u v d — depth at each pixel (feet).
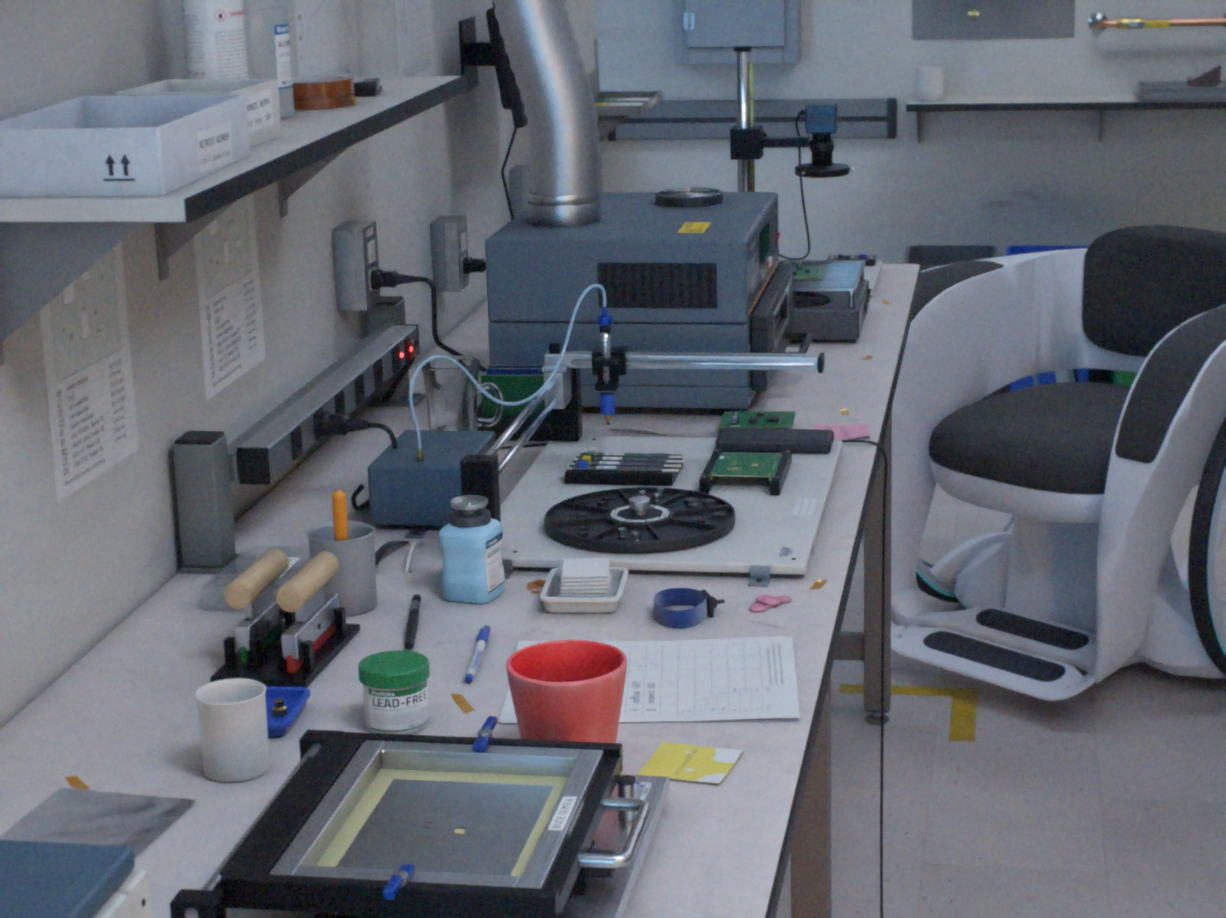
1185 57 21.994
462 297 12.723
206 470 8.269
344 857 5.487
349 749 5.991
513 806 5.748
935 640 15.131
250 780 6.490
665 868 5.857
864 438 9.949
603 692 6.352
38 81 7.171
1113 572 13.742
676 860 5.900
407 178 11.530
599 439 9.836
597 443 9.772
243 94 7.202
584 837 5.474
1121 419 13.698
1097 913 11.861
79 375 7.517
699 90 22.902
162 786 6.466
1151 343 15.860
